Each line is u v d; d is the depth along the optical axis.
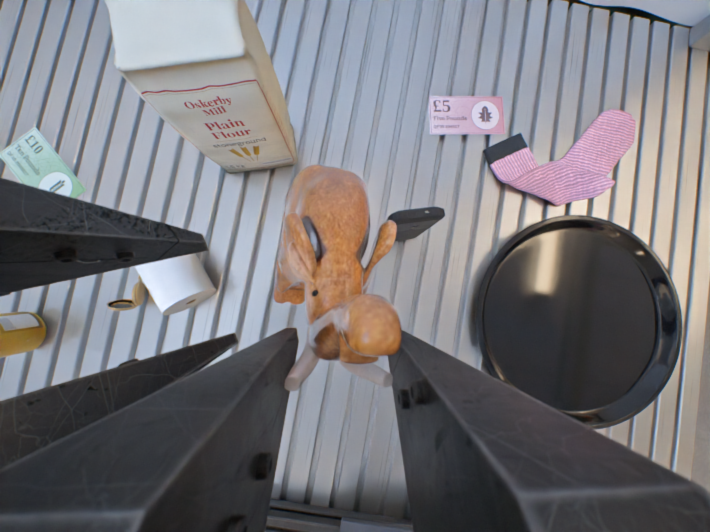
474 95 0.417
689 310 0.409
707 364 1.180
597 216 0.412
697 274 0.412
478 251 0.402
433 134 0.410
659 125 0.424
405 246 0.398
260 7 0.424
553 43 0.426
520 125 0.416
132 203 0.388
